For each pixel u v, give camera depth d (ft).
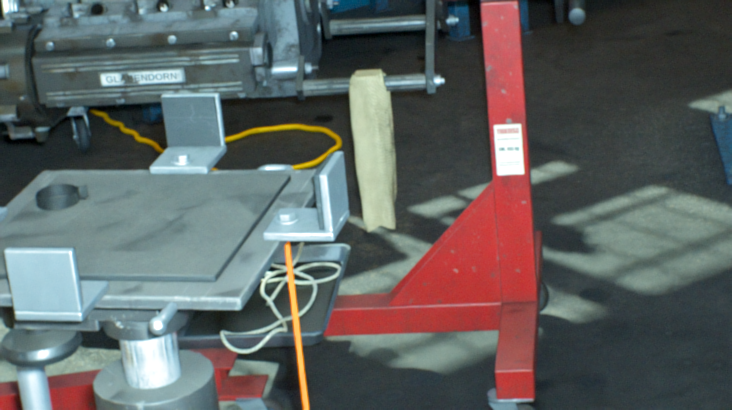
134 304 5.195
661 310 13.206
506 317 11.946
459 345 12.980
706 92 17.480
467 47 19.498
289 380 12.716
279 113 18.046
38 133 11.140
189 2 10.882
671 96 17.464
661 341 12.754
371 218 11.327
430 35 11.193
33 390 6.940
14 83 10.622
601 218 14.872
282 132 17.517
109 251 5.450
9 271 5.053
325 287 12.600
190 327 12.200
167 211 5.707
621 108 17.278
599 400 12.049
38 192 5.863
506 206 11.901
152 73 10.542
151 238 5.514
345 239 14.949
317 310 12.267
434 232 14.916
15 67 10.601
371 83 11.070
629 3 20.473
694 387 12.096
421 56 19.351
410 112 17.719
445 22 12.052
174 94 6.183
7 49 10.629
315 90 11.154
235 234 5.484
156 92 10.594
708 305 13.213
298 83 11.164
